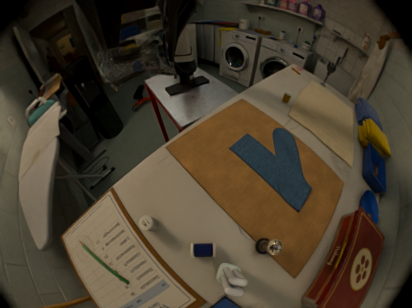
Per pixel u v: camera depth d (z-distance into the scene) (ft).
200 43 6.891
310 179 0.922
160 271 0.683
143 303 0.559
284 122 1.250
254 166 0.997
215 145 1.109
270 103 1.400
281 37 4.145
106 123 4.417
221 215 0.865
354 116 1.385
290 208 0.831
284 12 3.269
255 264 0.691
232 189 0.929
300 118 1.265
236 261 0.713
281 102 1.417
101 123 4.285
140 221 0.724
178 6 0.198
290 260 0.656
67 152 4.039
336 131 1.177
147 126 5.268
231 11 4.905
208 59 7.540
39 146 1.332
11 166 1.022
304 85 1.690
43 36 5.505
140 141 4.909
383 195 0.687
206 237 0.800
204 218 0.860
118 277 0.625
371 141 0.920
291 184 0.902
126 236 0.790
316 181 0.908
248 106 1.341
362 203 0.686
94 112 3.810
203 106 1.641
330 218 0.746
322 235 0.697
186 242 0.788
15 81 1.289
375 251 0.350
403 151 0.465
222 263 0.657
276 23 4.029
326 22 2.253
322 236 0.693
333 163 0.995
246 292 0.600
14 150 1.203
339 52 2.817
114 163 4.497
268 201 0.871
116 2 0.204
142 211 0.891
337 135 1.147
